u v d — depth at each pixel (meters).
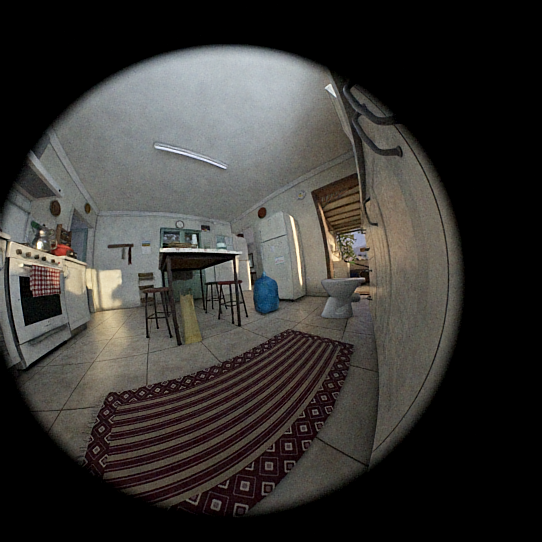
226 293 3.736
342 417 0.171
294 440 0.160
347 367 0.354
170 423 0.238
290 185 2.055
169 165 1.420
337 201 2.529
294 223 2.043
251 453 0.149
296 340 0.730
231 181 2.053
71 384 0.241
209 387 0.427
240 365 0.571
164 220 2.905
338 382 0.302
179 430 0.218
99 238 1.976
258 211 2.970
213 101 0.558
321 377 0.364
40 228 0.349
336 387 0.285
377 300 0.414
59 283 0.530
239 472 0.102
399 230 0.124
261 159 1.479
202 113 0.690
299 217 2.097
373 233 0.384
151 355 0.673
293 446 0.144
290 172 1.715
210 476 0.092
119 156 0.924
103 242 2.043
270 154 1.355
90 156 0.681
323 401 0.252
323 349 0.549
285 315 1.308
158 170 1.459
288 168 1.619
